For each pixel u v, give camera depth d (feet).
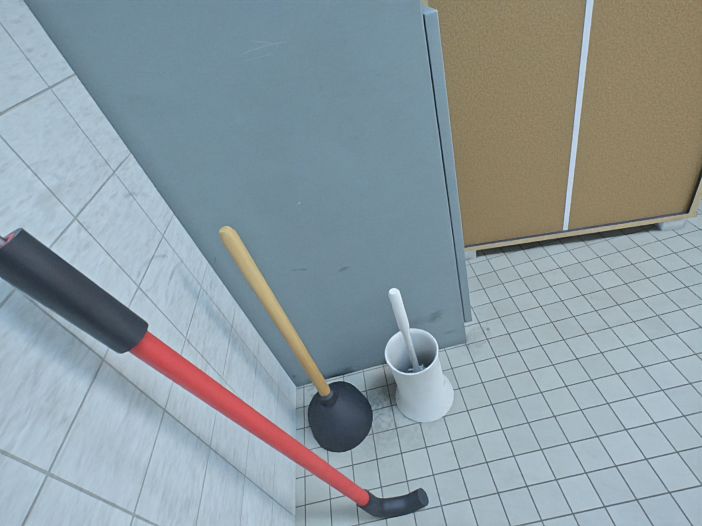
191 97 1.624
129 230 1.577
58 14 1.397
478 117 2.723
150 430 1.372
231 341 2.188
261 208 2.000
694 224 3.204
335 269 2.323
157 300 1.627
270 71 1.596
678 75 2.450
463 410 2.566
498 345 2.856
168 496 1.366
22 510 0.898
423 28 1.561
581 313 2.869
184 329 1.762
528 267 3.342
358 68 1.628
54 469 0.998
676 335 2.556
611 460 2.136
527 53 2.430
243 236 2.097
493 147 2.864
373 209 2.083
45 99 1.332
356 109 1.735
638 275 2.981
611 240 3.316
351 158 1.882
